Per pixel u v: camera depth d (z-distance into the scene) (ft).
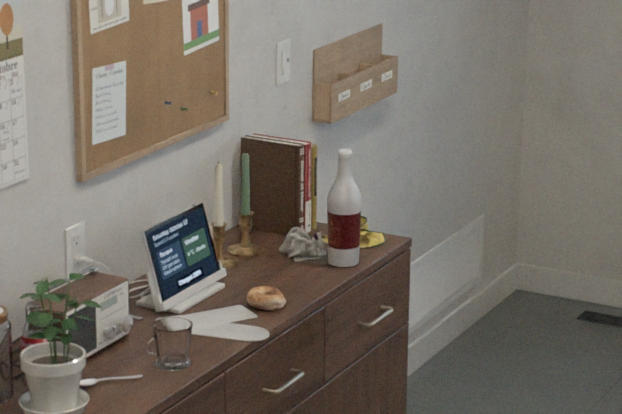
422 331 19.044
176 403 11.670
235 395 12.365
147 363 12.078
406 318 14.862
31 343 11.546
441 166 18.829
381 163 17.462
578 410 18.007
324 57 15.963
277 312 13.025
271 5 15.003
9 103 11.951
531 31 20.463
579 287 20.976
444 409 17.987
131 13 13.054
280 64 15.258
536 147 20.810
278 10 15.125
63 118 12.562
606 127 20.341
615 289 20.768
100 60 12.787
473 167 19.644
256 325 12.771
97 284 12.274
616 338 19.900
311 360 13.360
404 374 15.003
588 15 20.094
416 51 17.804
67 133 12.633
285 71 15.304
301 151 14.485
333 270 13.918
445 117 18.724
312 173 14.762
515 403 18.152
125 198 13.431
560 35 20.311
